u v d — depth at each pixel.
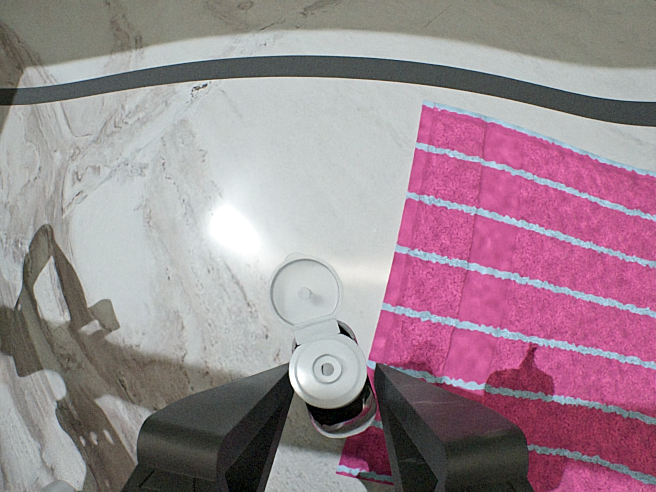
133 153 0.301
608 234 0.229
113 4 0.356
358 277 0.255
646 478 0.196
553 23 0.272
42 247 0.301
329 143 0.276
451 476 0.058
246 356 0.256
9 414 0.275
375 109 0.276
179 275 0.273
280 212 0.271
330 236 0.263
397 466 0.095
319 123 0.280
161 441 0.063
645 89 0.248
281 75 0.294
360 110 0.278
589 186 0.238
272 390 0.102
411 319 0.241
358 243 0.260
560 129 0.253
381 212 0.261
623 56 0.257
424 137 0.263
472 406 0.081
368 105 0.278
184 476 0.061
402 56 0.283
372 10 0.297
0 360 0.287
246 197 0.277
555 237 0.236
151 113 0.307
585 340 0.219
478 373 0.228
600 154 0.244
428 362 0.235
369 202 0.264
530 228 0.240
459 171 0.255
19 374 0.281
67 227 0.299
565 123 0.253
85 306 0.282
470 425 0.069
